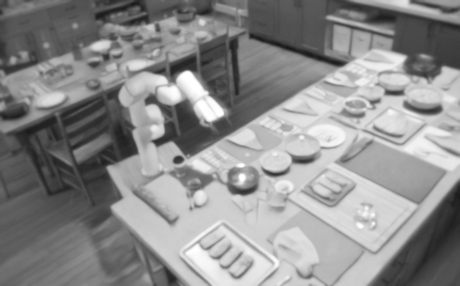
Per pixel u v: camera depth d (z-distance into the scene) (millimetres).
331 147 2185
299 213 1795
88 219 3183
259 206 1863
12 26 4871
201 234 1723
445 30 3836
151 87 1868
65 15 5261
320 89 2612
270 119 2430
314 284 1518
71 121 2849
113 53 3760
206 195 1947
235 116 4258
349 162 2054
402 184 1900
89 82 3337
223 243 1658
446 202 2190
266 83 4803
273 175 2031
